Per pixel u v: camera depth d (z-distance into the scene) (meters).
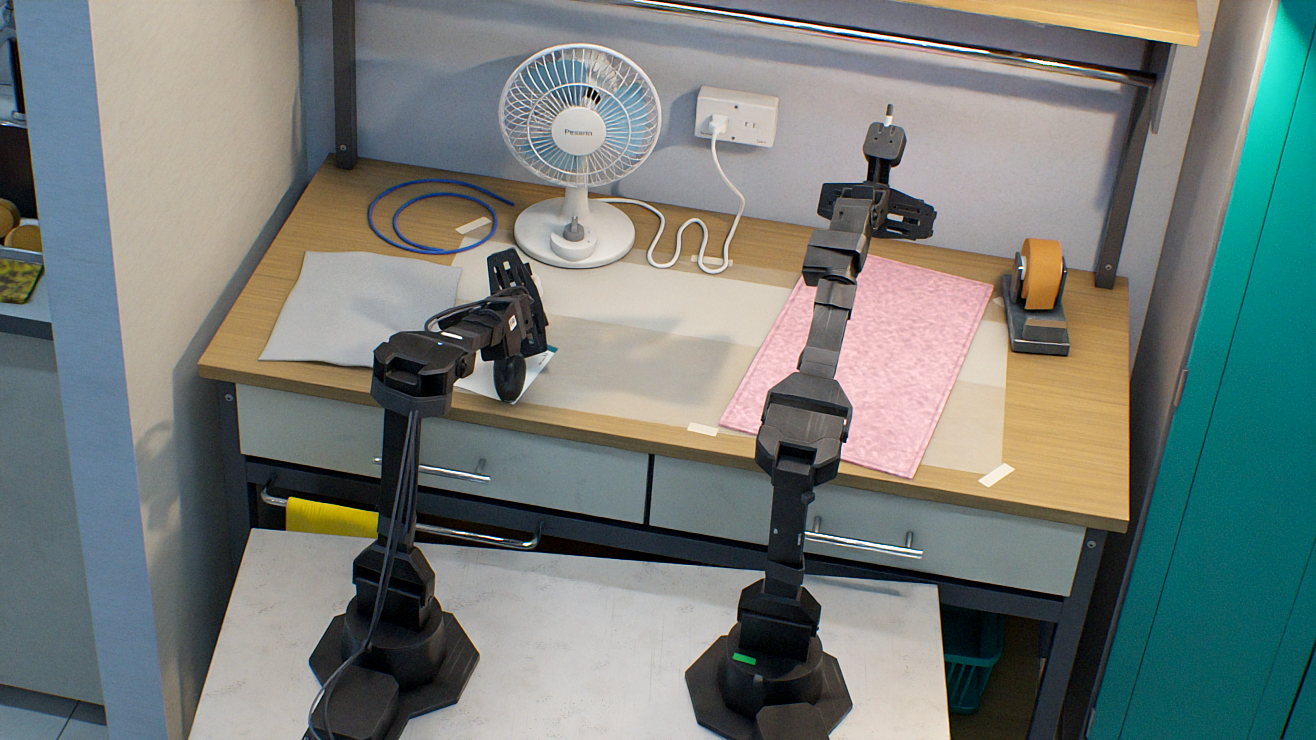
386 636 2.572
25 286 2.905
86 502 2.858
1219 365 2.732
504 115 3.247
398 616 2.578
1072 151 3.097
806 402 2.395
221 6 2.838
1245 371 2.731
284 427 2.913
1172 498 2.872
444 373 2.422
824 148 3.175
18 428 3.022
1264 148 2.537
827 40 3.068
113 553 2.906
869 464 2.774
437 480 2.916
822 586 2.822
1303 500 2.833
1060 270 3.015
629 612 2.756
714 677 2.655
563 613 2.746
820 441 2.351
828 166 3.192
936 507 2.779
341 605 2.730
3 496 3.110
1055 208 3.159
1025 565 2.808
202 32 2.782
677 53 3.128
